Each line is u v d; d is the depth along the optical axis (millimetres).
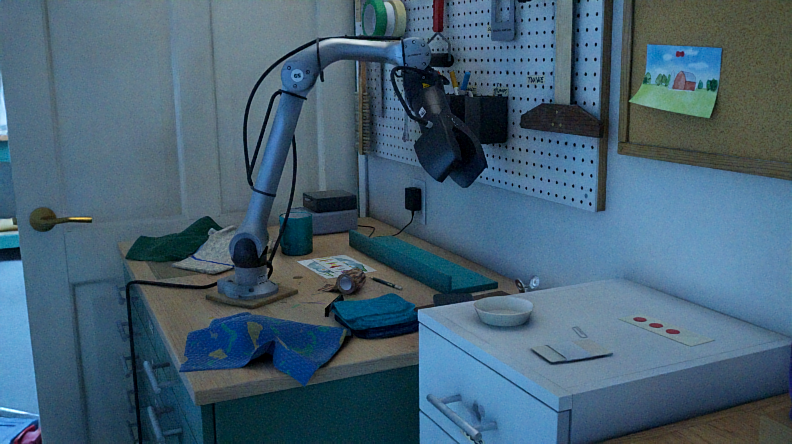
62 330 2158
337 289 1659
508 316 1129
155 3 2126
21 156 2037
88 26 2058
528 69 1551
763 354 1040
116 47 2098
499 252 1762
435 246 2027
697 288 1234
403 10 1995
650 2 1247
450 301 1524
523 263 1677
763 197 1104
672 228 1270
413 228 2157
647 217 1321
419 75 1519
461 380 1119
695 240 1228
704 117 1153
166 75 2173
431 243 2066
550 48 1479
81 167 2110
